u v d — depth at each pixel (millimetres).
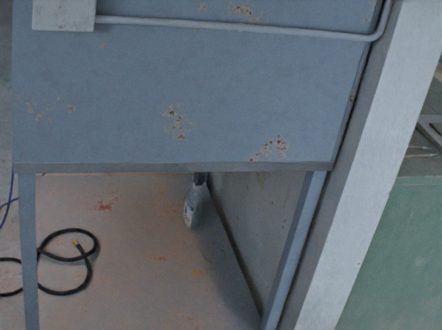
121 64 1223
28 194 1345
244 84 1328
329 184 1589
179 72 1269
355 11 1295
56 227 2146
